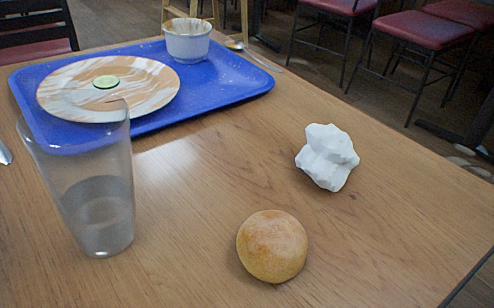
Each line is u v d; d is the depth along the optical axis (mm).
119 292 326
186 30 744
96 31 2837
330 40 2961
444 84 2413
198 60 719
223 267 353
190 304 321
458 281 355
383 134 556
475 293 1172
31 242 364
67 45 1401
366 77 2433
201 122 555
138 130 497
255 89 611
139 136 517
